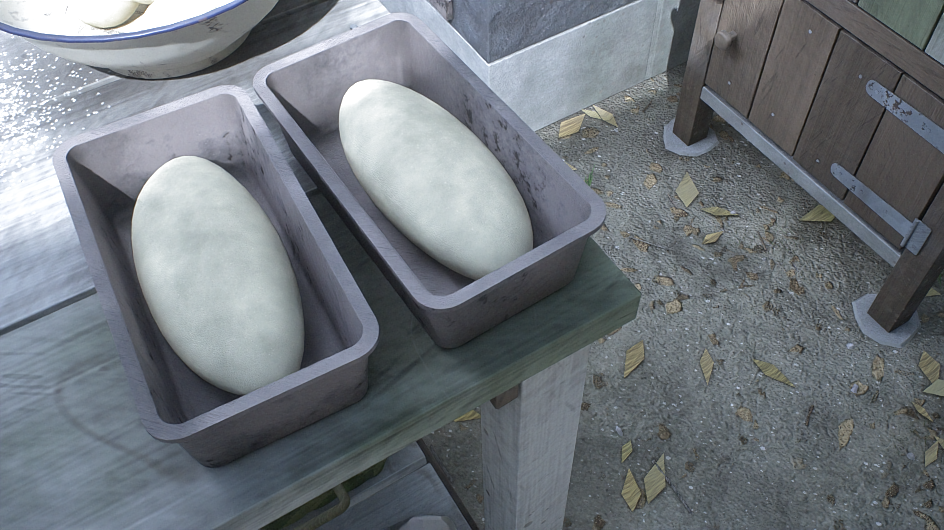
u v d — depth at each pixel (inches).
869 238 58.29
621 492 54.54
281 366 19.95
